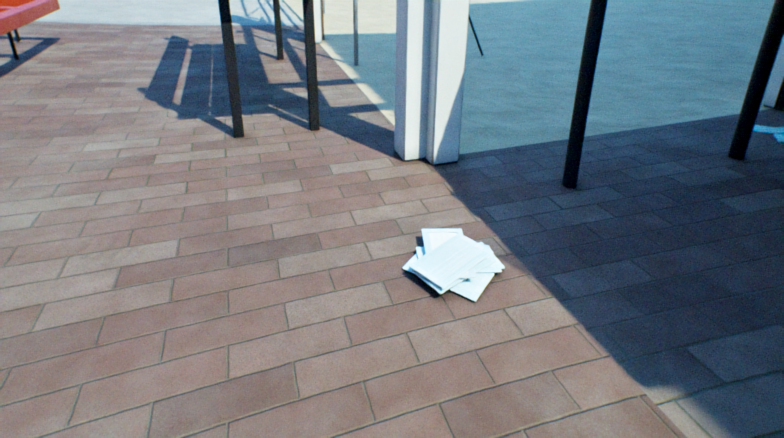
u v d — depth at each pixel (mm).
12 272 994
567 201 1288
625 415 715
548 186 1366
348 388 738
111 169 1412
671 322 890
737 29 3531
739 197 1321
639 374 782
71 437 679
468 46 3204
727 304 940
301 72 2503
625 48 3082
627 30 3665
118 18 3680
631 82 2362
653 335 859
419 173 1432
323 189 1328
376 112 1945
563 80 2413
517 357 801
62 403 726
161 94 2071
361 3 5279
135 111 1865
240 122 1647
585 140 1686
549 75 2505
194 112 1882
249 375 760
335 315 880
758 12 4174
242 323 861
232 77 1594
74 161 1453
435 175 1421
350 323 862
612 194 1327
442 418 696
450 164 1494
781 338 870
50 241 1088
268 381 750
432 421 691
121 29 3309
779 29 1418
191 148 1565
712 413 729
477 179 1401
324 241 1096
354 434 672
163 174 1392
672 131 1762
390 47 3150
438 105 1420
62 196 1266
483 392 737
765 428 715
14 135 1611
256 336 833
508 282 975
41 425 697
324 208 1233
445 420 693
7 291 944
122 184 1331
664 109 1986
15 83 2104
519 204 1269
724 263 1056
